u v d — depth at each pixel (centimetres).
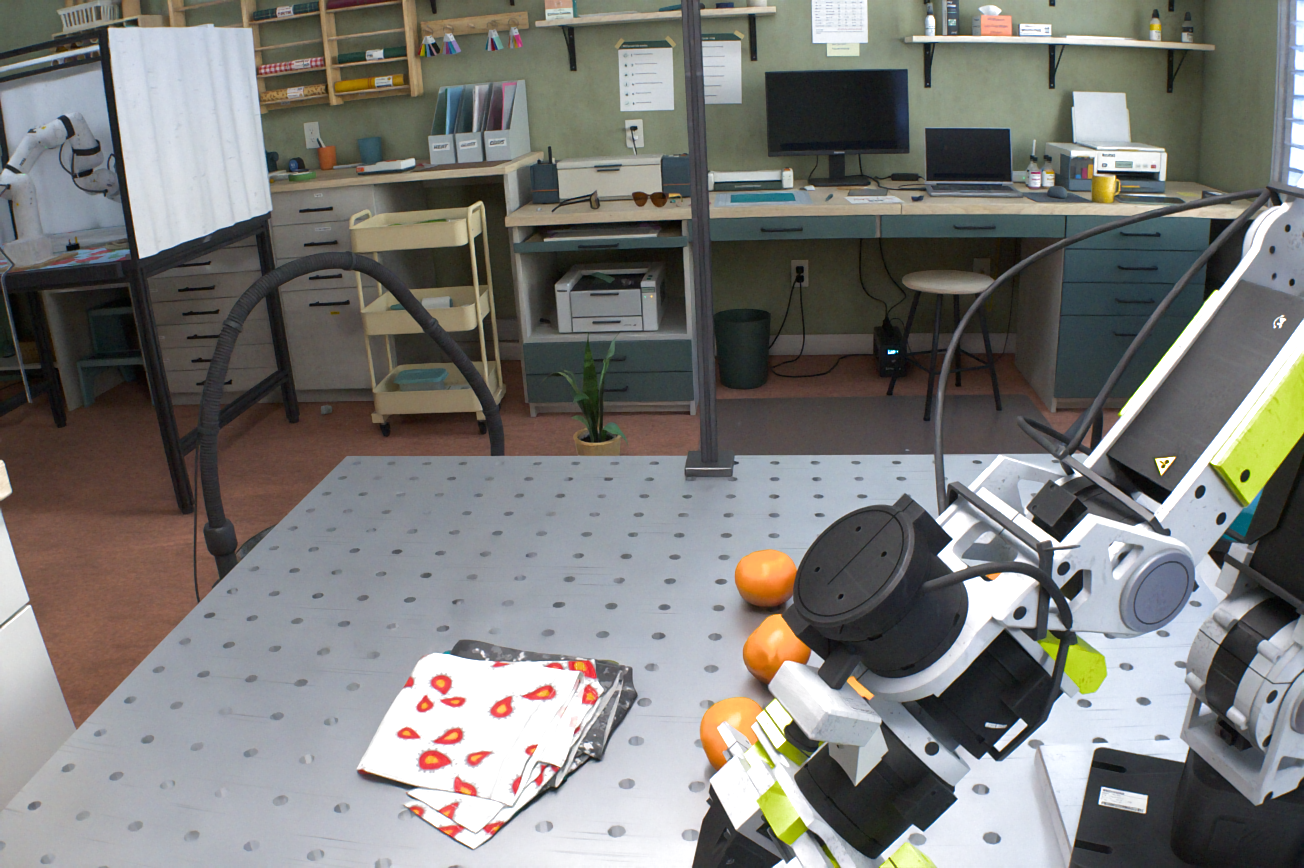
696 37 106.4
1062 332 320.1
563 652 88.4
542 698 77.8
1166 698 74.1
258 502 301.6
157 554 269.9
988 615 39.7
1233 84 320.9
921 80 367.2
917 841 64.0
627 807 68.7
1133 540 39.3
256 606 98.8
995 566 37.8
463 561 106.2
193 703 82.6
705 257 115.6
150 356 278.1
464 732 74.6
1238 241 319.9
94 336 417.3
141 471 333.1
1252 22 298.8
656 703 80.4
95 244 308.6
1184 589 40.7
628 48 378.7
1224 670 49.8
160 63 268.7
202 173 295.3
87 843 65.2
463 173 344.3
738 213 321.7
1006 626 39.3
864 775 42.8
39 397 433.7
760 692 80.8
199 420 163.8
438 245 318.7
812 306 406.9
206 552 269.9
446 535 112.4
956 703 42.3
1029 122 366.5
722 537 107.9
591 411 304.1
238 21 393.8
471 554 107.6
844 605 39.3
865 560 40.2
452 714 76.4
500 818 67.5
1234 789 51.2
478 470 130.1
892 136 358.9
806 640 40.6
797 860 42.7
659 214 325.5
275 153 401.1
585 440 308.9
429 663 82.0
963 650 39.5
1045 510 43.9
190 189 288.1
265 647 91.2
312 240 363.5
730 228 324.0
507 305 425.3
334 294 370.3
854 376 382.5
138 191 260.9
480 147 368.2
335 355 379.6
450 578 102.7
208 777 73.0
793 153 364.4
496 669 80.7
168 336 387.2
